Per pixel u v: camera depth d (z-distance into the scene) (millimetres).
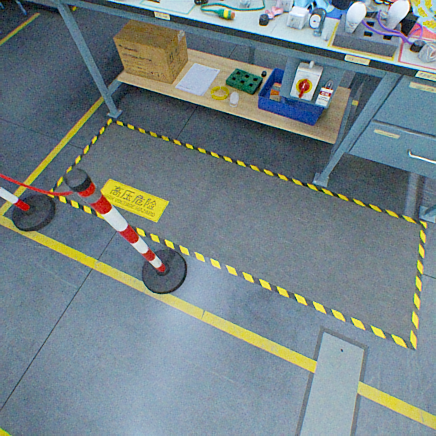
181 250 1427
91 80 2083
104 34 2365
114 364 1191
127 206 1554
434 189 1565
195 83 1737
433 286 1313
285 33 958
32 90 2045
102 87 1688
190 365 1182
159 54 1564
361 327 1236
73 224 1514
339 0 993
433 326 1232
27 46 2309
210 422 1088
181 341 1227
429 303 1278
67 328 1264
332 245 1417
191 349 1211
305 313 1270
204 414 1101
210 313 1279
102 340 1237
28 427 1094
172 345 1220
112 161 1708
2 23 2484
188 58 1862
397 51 896
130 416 1103
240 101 1655
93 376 1172
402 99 978
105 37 2344
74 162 1716
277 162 1680
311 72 1026
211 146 1752
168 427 1084
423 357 1176
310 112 1461
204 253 1413
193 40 2294
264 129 1809
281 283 1332
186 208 1539
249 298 1307
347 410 1095
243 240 1441
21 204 1424
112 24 2435
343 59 922
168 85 1738
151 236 1466
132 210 1541
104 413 1110
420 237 1426
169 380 1158
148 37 1579
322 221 1482
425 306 1272
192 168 1668
